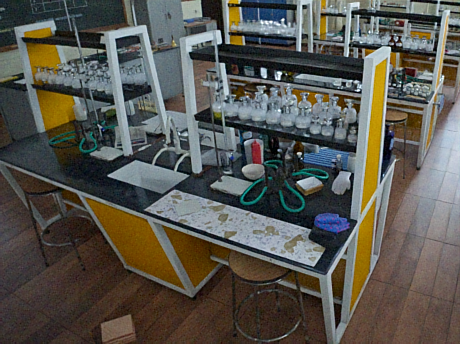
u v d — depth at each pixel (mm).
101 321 2147
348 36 3886
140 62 4925
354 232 1817
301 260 1561
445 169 4000
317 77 4221
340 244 1653
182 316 2225
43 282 2377
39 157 2285
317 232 1657
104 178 2087
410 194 3541
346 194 2027
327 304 1682
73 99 2830
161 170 2275
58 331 2051
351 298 2142
